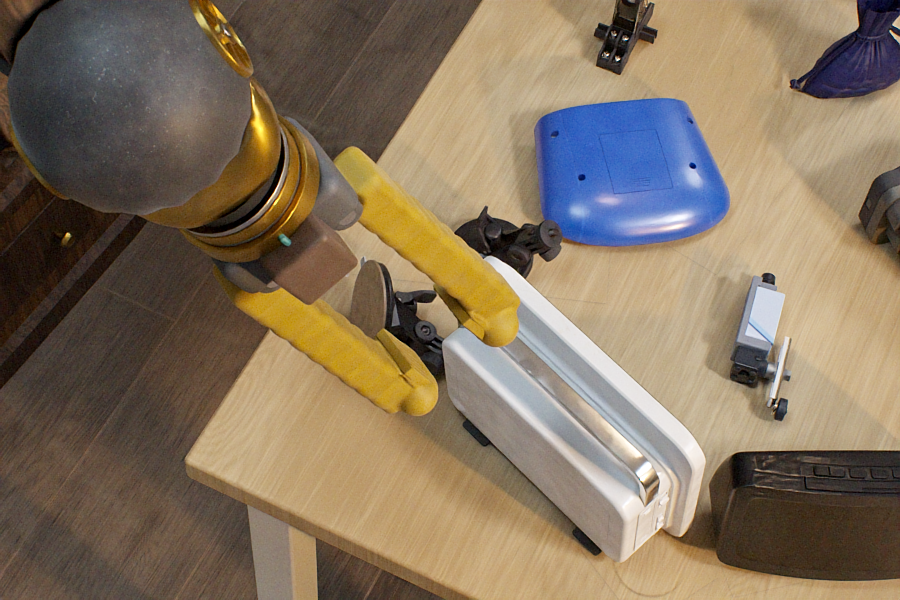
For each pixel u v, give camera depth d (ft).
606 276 4.415
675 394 4.239
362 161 2.631
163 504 6.654
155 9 2.127
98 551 6.535
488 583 3.943
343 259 2.507
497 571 3.960
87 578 6.474
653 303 4.378
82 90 2.092
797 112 4.741
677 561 3.999
